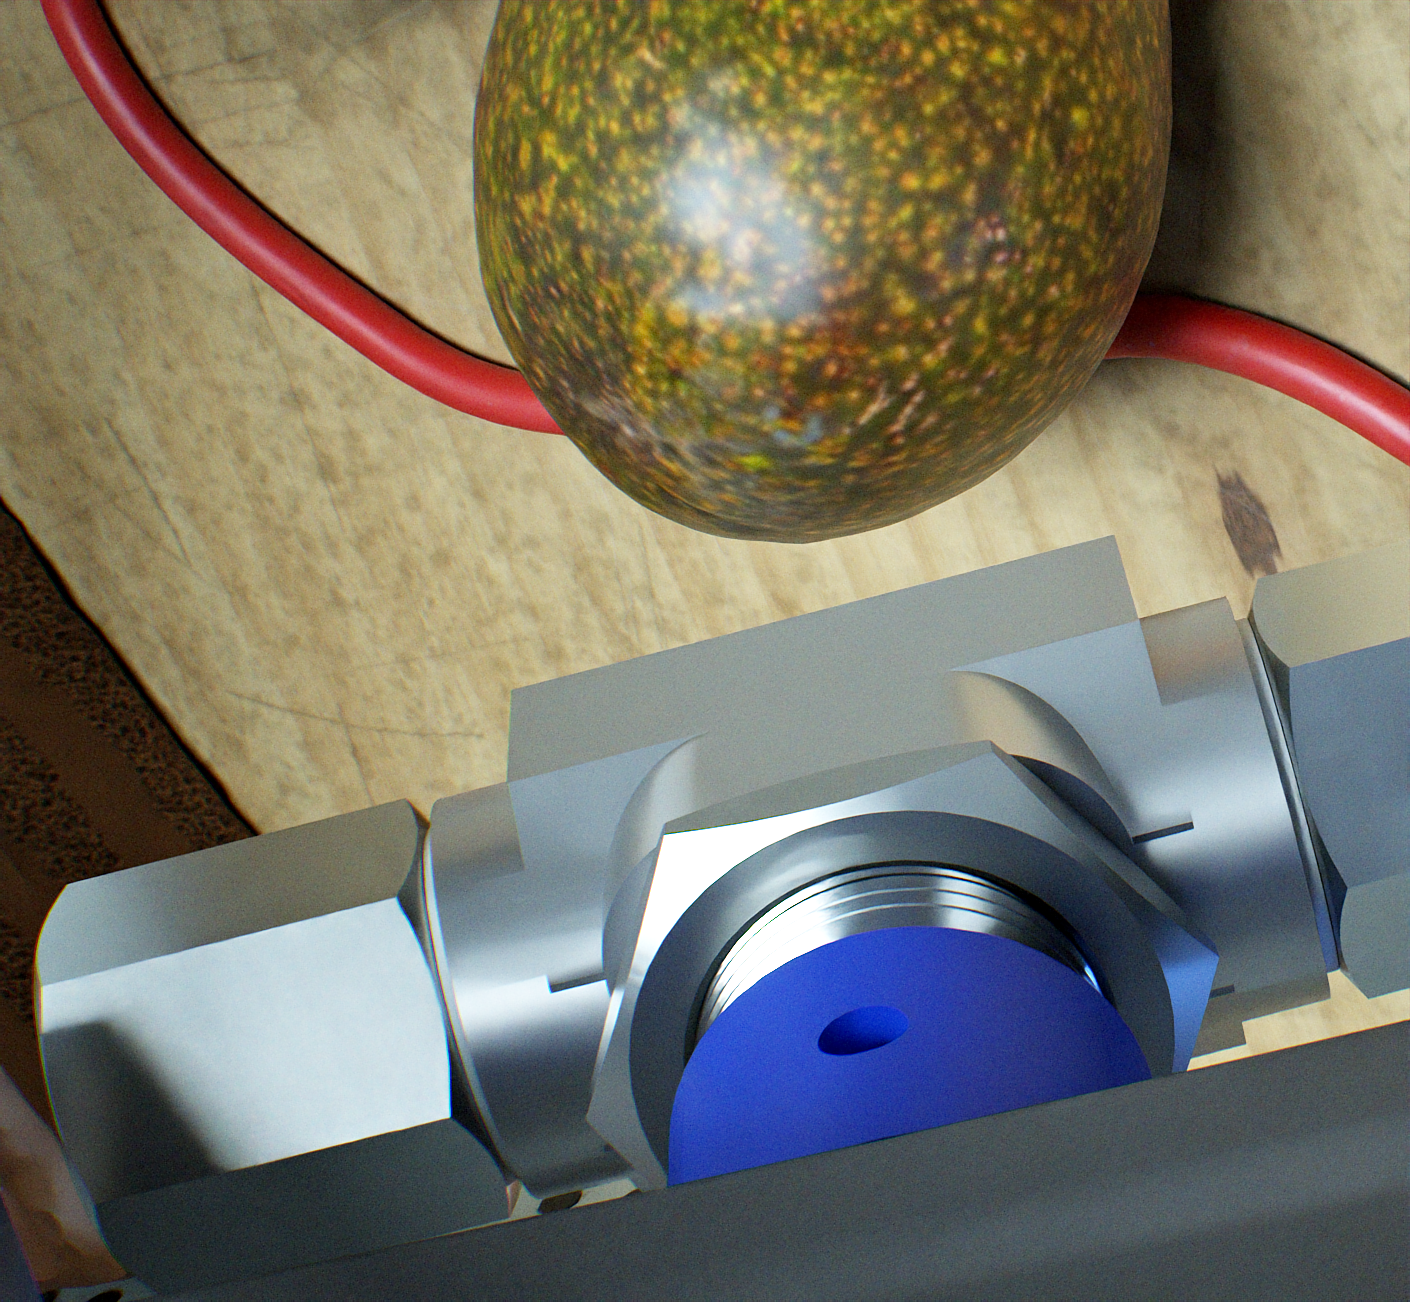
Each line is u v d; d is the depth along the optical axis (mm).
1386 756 200
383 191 515
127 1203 197
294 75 513
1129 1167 116
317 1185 199
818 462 399
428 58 502
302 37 510
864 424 396
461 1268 117
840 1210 117
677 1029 191
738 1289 113
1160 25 417
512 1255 118
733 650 209
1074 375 416
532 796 200
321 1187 200
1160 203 418
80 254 546
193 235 534
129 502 563
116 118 521
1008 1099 168
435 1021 198
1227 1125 117
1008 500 491
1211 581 482
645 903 190
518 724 207
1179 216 462
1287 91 448
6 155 544
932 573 501
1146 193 412
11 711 558
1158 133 414
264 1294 118
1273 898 199
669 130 388
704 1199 119
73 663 569
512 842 200
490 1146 201
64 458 565
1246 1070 120
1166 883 198
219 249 533
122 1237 199
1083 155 400
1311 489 470
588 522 524
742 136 387
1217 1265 110
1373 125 445
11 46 535
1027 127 395
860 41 389
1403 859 199
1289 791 200
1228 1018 205
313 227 523
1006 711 198
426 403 528
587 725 205
